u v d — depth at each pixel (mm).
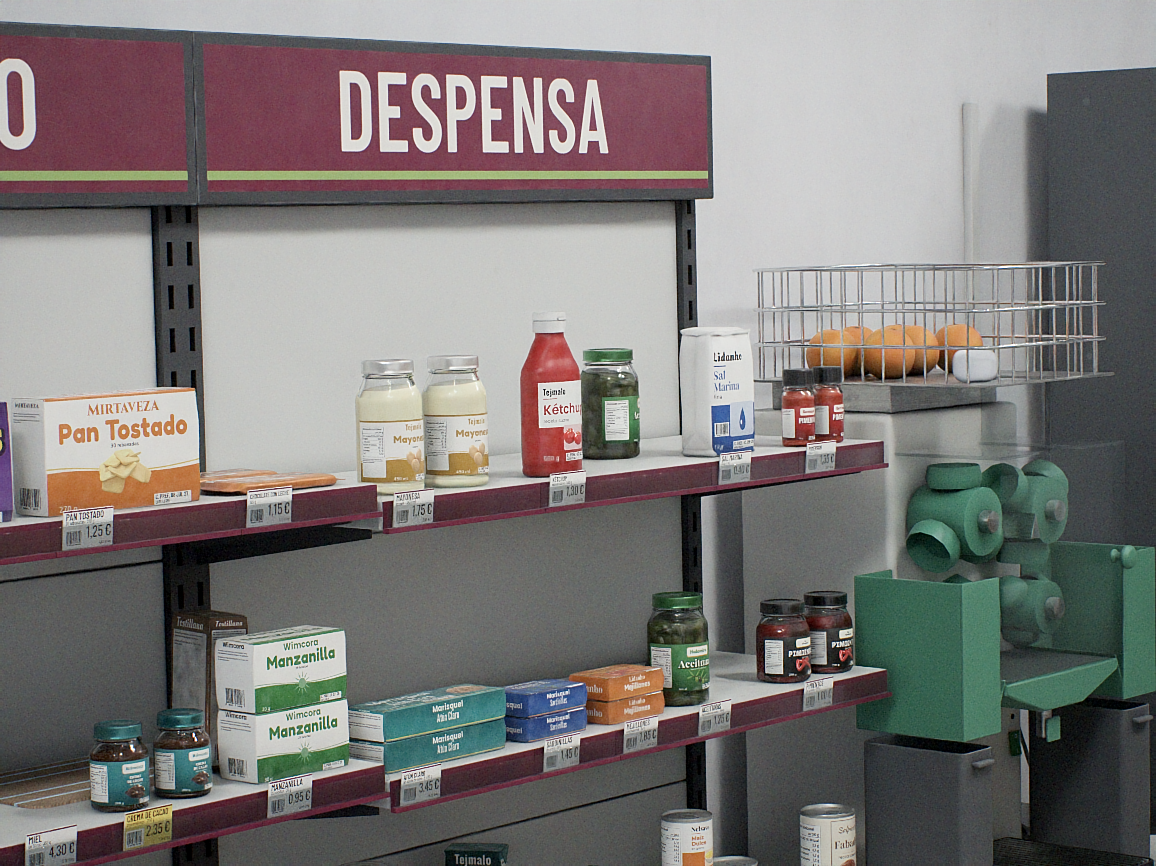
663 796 4004
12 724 3149
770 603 3731
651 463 3520
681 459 3570
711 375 3578
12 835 2789
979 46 4645
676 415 3998
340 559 3517
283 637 3048
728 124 4161
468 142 3598
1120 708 4188
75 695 3214
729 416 3600
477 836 3719
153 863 3308
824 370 3765
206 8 3406
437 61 3552
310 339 3467
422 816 3641
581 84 3756
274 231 3417
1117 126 4586
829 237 4355
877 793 3888
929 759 3826
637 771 3959
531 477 3360
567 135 3738
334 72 3420
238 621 3102
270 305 3416
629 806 3949
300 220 3449
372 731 3168
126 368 3254
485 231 3693
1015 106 4731
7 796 2969
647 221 3937
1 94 3055
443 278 3638
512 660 3759
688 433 3605
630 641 3939
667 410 3982
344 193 3440
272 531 3197
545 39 3858
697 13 4099
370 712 3168
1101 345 4634
